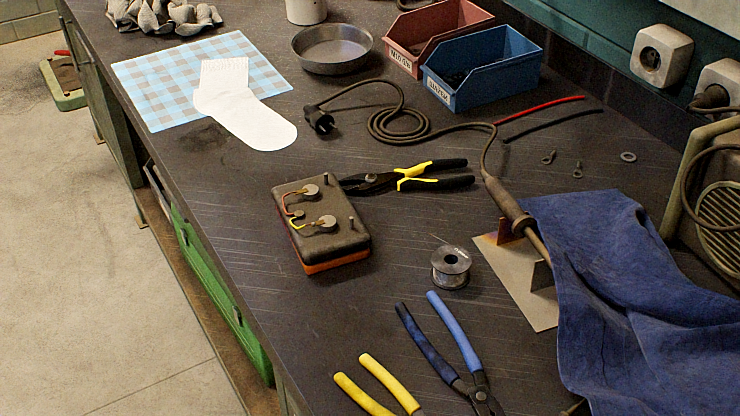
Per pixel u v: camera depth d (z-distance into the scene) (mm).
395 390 800
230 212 1048
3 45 3320
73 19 1568
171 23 1430
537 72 1257
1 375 1943
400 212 1040
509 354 848
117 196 2493
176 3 1482
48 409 1860
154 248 2296
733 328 815
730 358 813
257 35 1447
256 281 945
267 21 1491
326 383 824
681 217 944
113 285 2181
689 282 892
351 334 876
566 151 1139
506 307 902
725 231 817
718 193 874
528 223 928
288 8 1463
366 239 945
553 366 834
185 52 1399
